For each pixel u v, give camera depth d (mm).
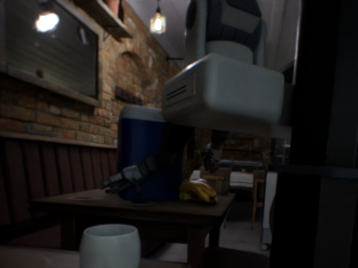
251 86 476
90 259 363
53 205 976
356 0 435
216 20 567
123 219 1043
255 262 1322
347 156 461
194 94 476
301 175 486
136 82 3563
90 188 2217
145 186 1151
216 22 569
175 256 2658
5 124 1634
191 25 582
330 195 448
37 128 1875
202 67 449
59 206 988
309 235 472
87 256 364
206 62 439
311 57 494
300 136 519
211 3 557
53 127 2034
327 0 464
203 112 485
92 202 1019
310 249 470
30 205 1639
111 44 2735
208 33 579
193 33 579
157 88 4018
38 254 480
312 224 466
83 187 2135
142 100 3686
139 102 3593
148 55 3620
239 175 4222
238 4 555
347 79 450
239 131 746
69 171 1983
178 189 1218
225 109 464
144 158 1133
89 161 2227
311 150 496
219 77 442
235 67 455
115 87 3009
